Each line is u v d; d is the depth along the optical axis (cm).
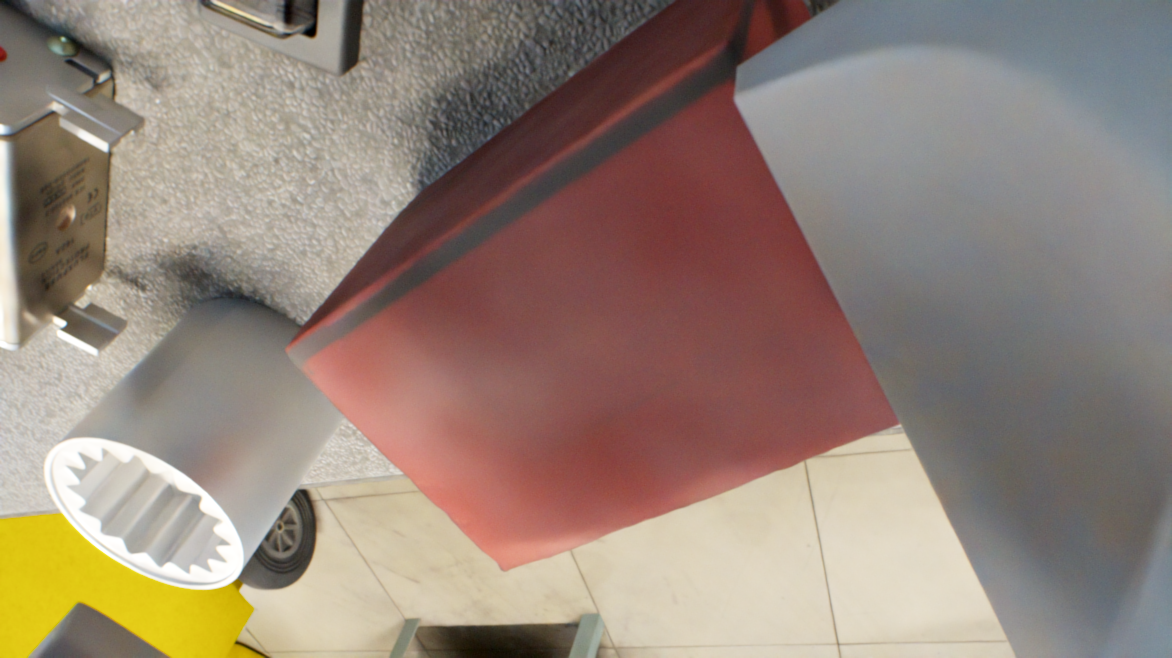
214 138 15.7
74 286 17.5
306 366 12.6
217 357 17.0
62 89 14.1
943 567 129.4
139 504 18.1
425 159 15.3
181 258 17.8
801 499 125.3
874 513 124.5
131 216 17.3
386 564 155.9
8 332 16.3
